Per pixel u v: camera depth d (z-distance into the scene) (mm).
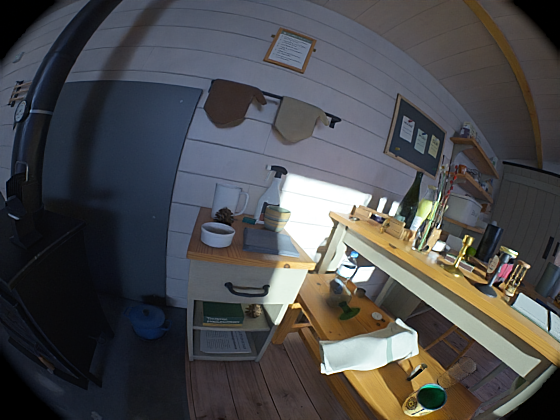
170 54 516
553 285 198
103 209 613
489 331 219
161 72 542
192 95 595
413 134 954
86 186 558
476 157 1112
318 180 882
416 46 671
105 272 681
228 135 713
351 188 946
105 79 455
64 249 297
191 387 443
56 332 170
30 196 178
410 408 162
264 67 651
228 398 430
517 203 1217
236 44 579
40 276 183
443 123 1021
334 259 917
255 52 615
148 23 399
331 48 682
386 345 352
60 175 491
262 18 546
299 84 715
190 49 537
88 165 538
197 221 596
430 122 971
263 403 438
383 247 601
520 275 993
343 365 306
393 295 1296
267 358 707
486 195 1184
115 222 645
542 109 381
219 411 352
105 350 405
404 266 554
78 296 333
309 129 697
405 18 476
